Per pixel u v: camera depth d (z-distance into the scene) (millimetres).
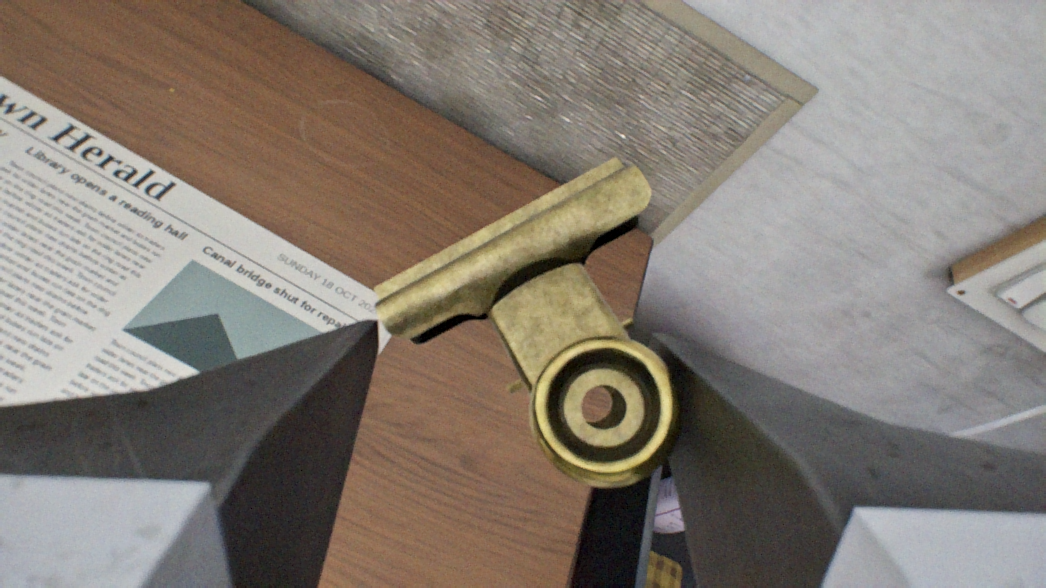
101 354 318
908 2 361
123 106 399
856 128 430
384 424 363
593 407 429
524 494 376
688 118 459
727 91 432
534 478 384
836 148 446
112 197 362
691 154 482
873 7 368
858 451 59
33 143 360
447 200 470
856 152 444
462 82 499
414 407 376
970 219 456
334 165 443
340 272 402
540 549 363
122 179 370
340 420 82
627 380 90
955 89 390
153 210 369
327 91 476
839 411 71
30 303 317
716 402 76
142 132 395
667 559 546
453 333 413
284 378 70
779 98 424
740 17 397
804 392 77
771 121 438
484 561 347
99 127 385
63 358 310
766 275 566
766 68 410
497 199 491
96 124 385
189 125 411
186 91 424
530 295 100
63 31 409
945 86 390
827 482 53
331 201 427
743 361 676
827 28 386
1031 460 59
